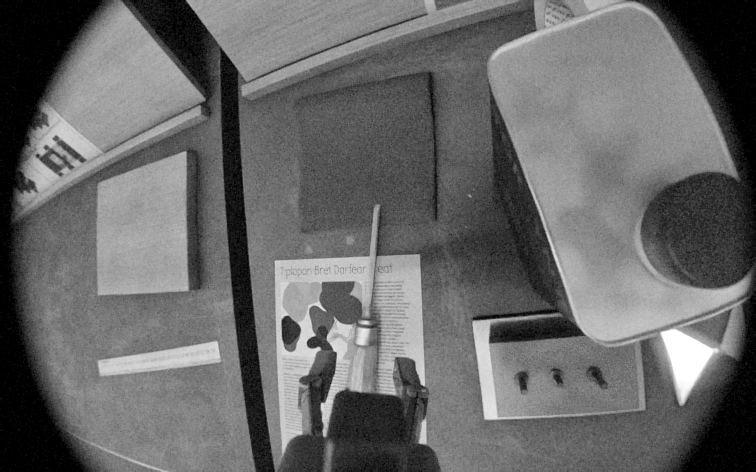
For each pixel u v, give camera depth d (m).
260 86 0.366
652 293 0.093
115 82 0.379
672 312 0.090
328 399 0.336
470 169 0.299
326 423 0.336
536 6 0.237
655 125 0.094
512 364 0.249
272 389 0.361
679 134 0.091
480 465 0.284
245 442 0.372
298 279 0.354
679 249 0.075
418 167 0.309
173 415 0.416
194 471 0.401
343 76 0.348
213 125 0.409
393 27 0.314
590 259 0.099
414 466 0.101
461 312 0.296
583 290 0.100
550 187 0.104
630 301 0.095
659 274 0.091
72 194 0.533
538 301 0.275
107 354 0.474
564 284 0.100
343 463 0.082
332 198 0.337
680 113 0.091
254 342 0.407
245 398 0.376
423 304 0.308
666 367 0.238
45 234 0.573
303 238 0.355
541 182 0.105
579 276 0.100
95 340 0.487
